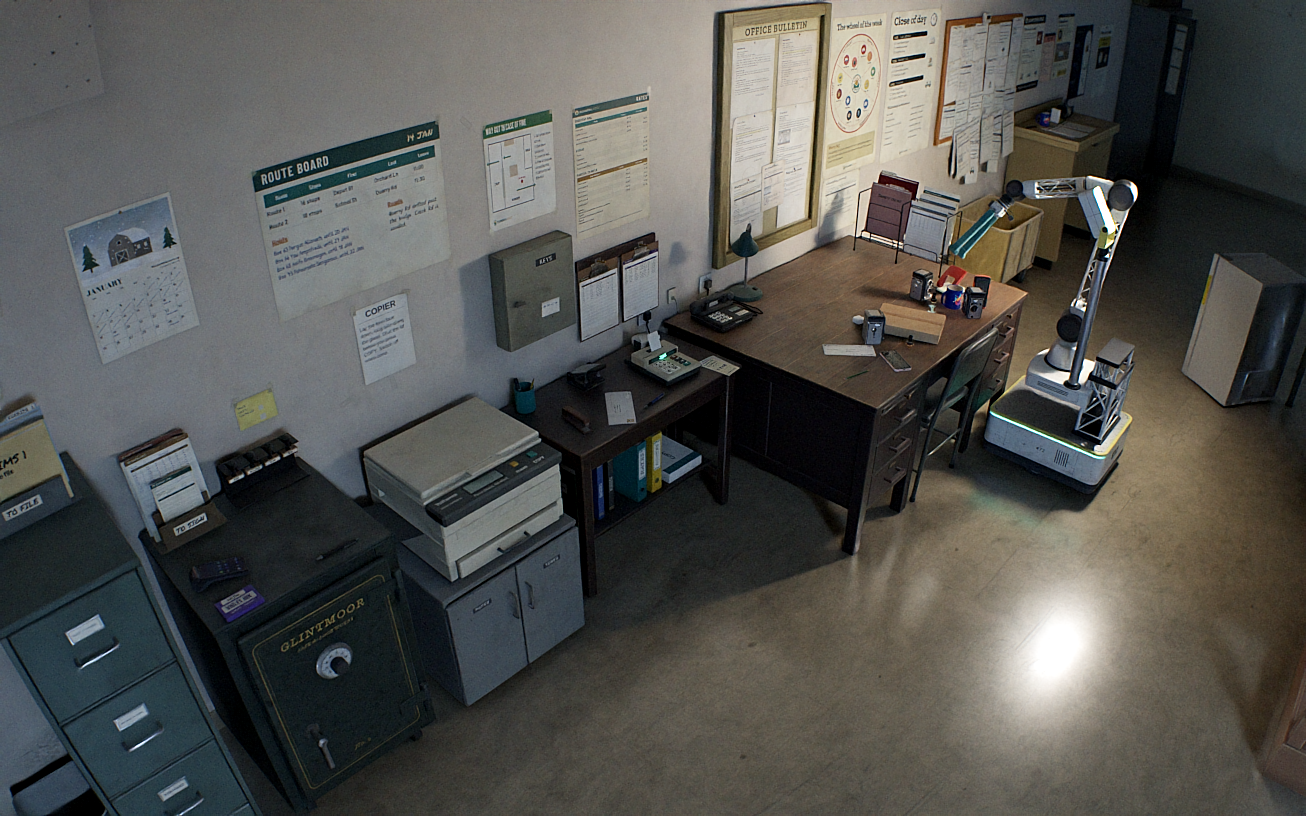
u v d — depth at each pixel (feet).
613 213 12.045
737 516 13.775
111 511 8.128
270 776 8.838
